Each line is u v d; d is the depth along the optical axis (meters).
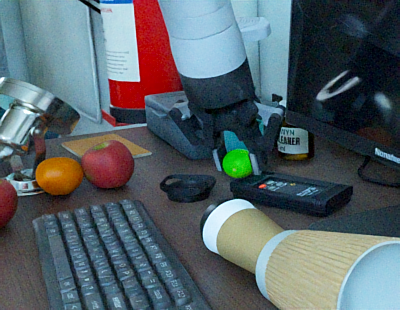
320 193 0.831
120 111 1.397
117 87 1.388
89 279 0.660
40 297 0.673
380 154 0.710
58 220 0.823
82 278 0.664
